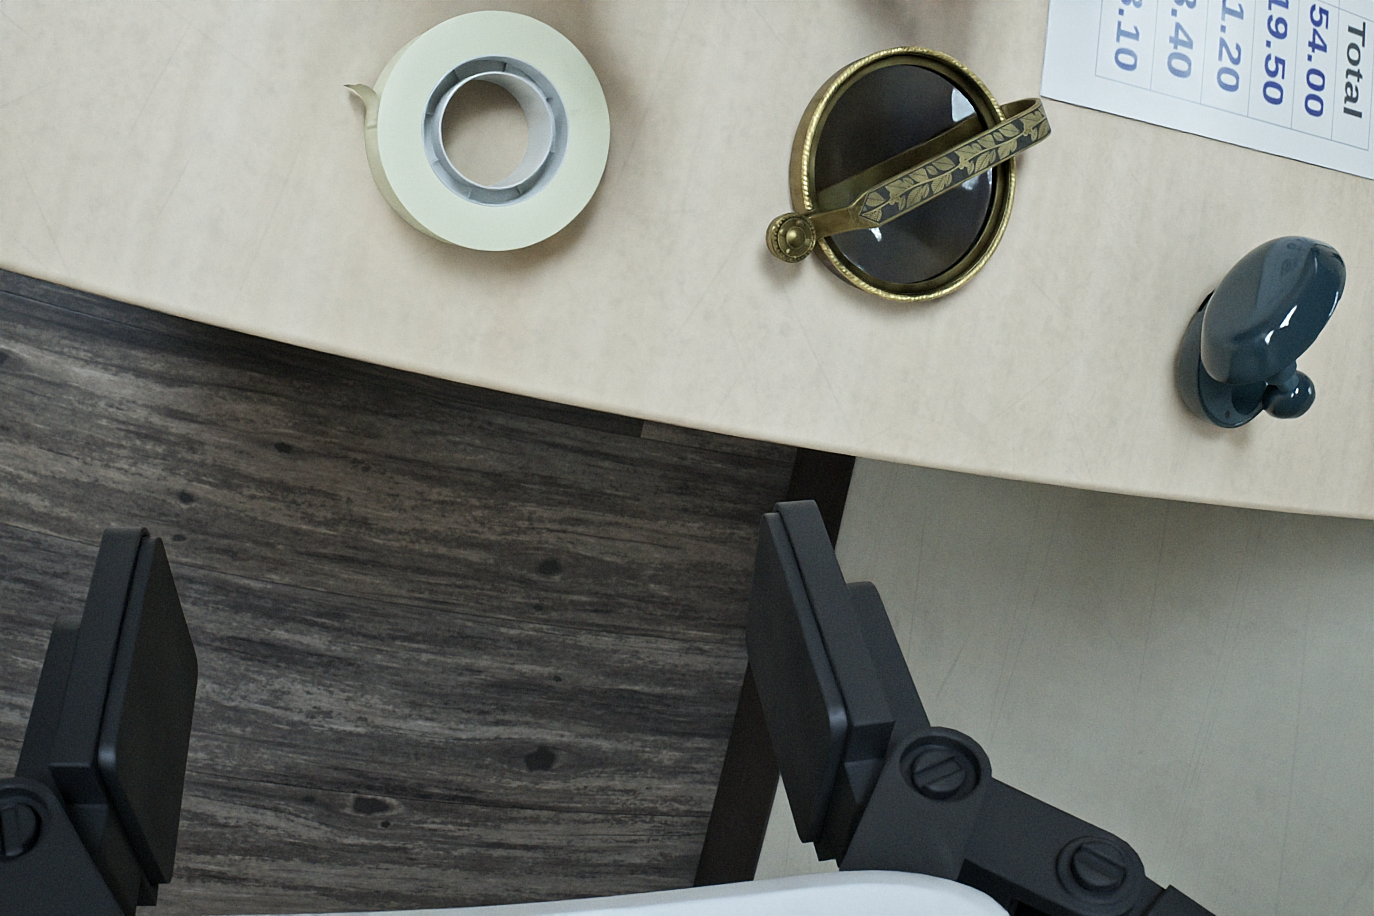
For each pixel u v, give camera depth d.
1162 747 0.674
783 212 0.332
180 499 0.905
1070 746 0.739
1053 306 0.370
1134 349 0.384
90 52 0.257
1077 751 0.732
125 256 0.257
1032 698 0.785
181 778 0.139
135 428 0.895
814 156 0.327
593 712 1.042
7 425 0.849
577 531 1.051
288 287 0.273
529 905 0.097
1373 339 0.442
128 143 0.259
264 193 0.273
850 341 0.338
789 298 0.330
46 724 0.121
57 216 0.251
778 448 1.144
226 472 0.924
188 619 0.897
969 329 0.356
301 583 0.941
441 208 0.272
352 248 0.281
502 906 0.097
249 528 0.927
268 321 0.271
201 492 0.913
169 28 0.265
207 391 0.924
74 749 0.112
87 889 0.100
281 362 0.952
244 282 0.269
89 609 0.130
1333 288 0.351
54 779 0.110
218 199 0.268
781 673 0.154
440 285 0.289
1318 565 0.625
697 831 1.075
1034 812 0.127
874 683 0.135
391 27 0.289
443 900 0.961
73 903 0.098
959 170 0.328
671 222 0.317
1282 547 0.652
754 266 0.327
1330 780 0.565
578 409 1.061
